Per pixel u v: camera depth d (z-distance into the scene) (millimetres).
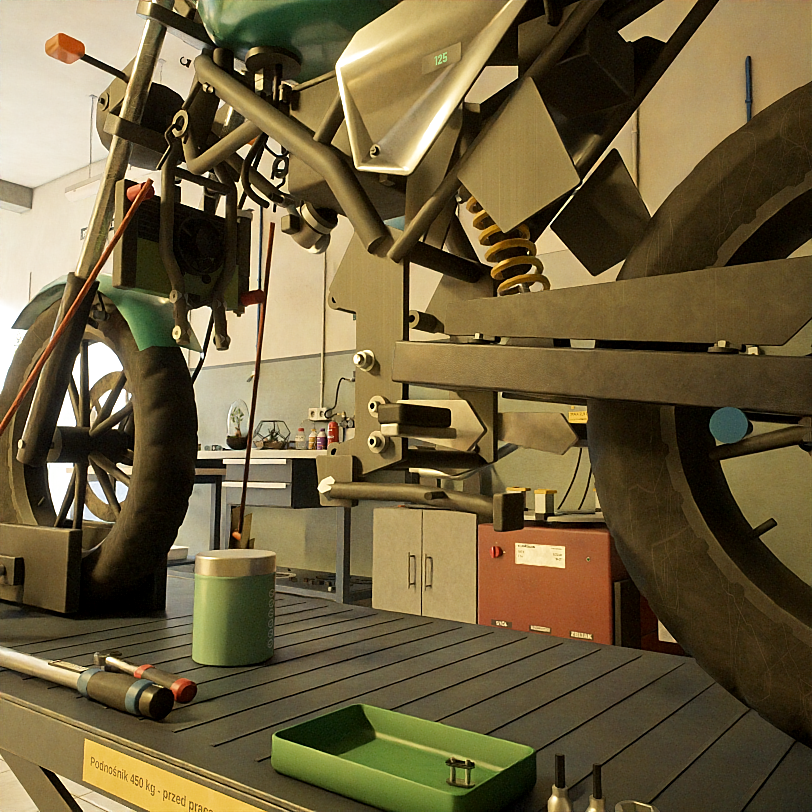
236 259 1362
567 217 979
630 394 670
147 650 1085
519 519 720
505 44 976
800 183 672
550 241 3851
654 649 2927
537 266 885
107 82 5215
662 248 725
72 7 4376
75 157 6482
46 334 1478
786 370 595
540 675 968
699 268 717
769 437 713
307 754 629
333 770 611
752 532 720
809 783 647
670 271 725
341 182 901
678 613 694
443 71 809
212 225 1288
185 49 4791
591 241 957
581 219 967
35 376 1142
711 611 679
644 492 724
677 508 714
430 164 959
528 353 734
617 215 938
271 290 5099
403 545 3633
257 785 628
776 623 659
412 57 836
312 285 4867
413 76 833
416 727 707
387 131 851
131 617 1321
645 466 729
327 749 701
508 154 785
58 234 6871
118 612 1365
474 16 789
